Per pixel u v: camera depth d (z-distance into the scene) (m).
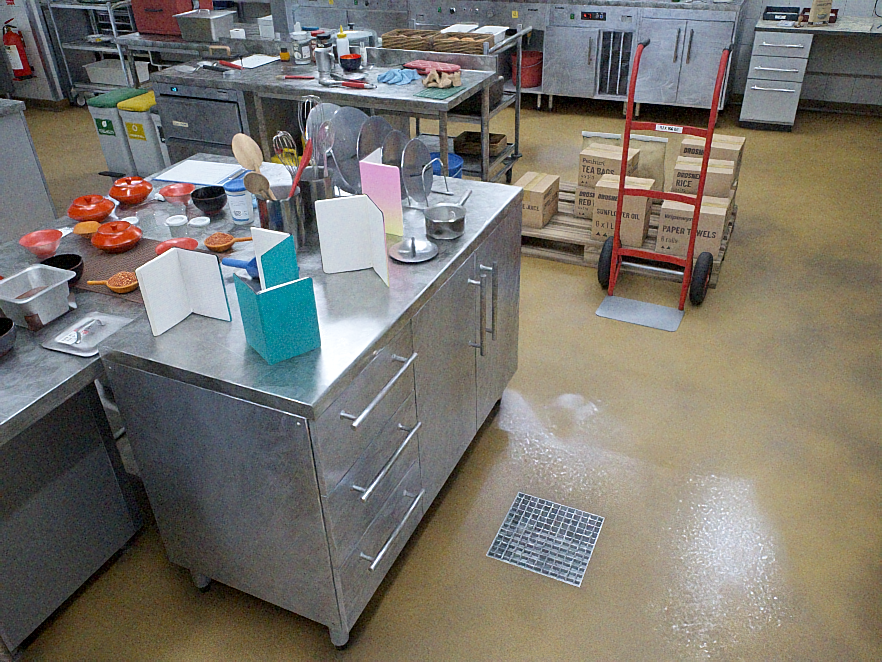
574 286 3.729
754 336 3.295
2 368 1.738
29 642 2.084
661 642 2.026
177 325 1.783
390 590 2.197
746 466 2.598
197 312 1.820
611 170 3.900
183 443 1.777
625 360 3.167
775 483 2.524
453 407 2.285
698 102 5.744
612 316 3.465
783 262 3.881
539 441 2.742
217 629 2.102
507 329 2.642
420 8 6.326
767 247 4.034
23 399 1.632
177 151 4.304
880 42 5.606
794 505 2.436
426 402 2.072
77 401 2.001
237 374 1.602
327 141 2.119
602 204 3.723
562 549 2.317
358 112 2.434
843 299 3.544
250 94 3.977
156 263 1.686
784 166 5.066
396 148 2.365
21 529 1.920
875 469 2.566
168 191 2.560
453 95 3.554
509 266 2.514
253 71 4.101
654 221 4.020
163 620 2.132
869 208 4.432
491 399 2.636
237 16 7.938
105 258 2.215
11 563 1.913
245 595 2.198
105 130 4.836
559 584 2.198
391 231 2.182
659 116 6.125
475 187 2.484
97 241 2.207
